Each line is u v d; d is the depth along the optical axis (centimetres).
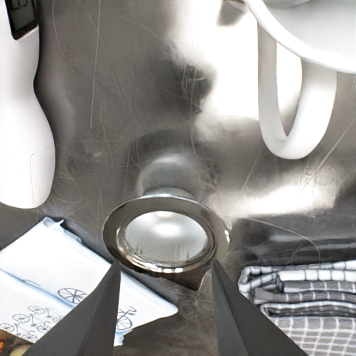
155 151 21.1
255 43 16.4
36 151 18.1
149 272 23.3
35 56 15.8
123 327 36.2
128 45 16.8
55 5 15.7
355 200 23.0
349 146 20.1
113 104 19.1
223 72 17.5
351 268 26.3
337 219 24.4
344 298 24.2
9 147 17.4
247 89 18.0
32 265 28.5
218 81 17.8
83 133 20.5
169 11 15.6
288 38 6.0
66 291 32.3
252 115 19.0
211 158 21.3
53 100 19.1
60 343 10.4
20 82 15.3
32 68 15.9
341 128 19.3
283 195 23.1
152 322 36.9
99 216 25.6
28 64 15.2
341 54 6.5
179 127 19.9
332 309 23.9
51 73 18.0
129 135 20.4
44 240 25.9
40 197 20.9
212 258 21.7
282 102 18.4
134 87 18.3
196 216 19.1
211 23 15.9
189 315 35.4
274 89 11.5
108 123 19.9
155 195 18.3
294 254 27.4
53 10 15.9
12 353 42.5
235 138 20.2
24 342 42.6
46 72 18.0
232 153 20.9
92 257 27.7
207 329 37.3
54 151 19.9
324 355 25.6
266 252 27.4
